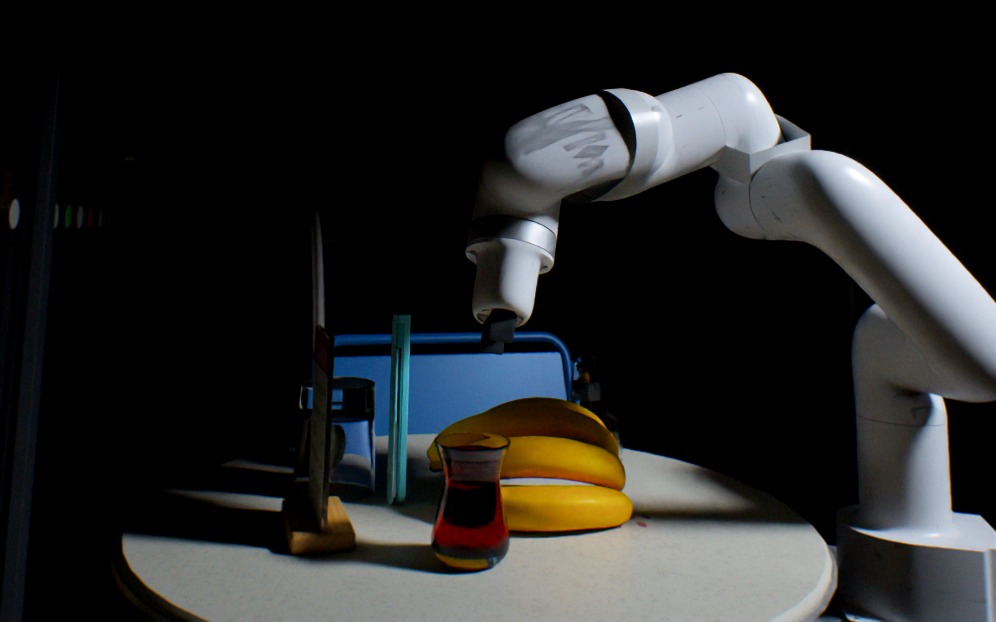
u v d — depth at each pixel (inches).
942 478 32.30
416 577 25.10
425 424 52.77
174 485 33.55
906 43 476.36
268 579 24.76
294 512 28.90
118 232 257.89
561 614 22.84
